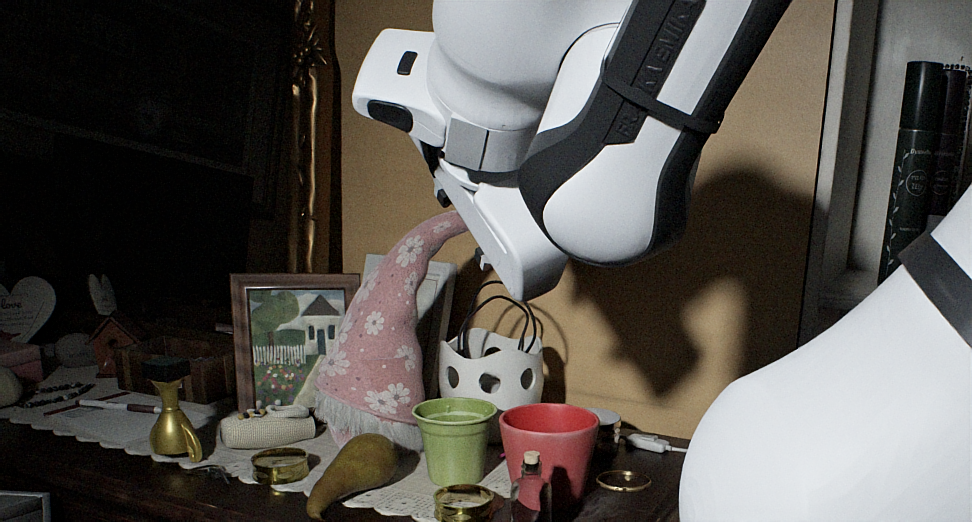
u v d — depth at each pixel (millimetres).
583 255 495
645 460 1093
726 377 1165
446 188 675
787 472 258
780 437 263
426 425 941
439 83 534
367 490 950
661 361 1191
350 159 1274
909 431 248
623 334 1200
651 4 367
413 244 1005
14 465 982
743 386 290
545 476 905
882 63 1229
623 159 435
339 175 1288
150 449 1024
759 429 269
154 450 982
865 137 1263
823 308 1154
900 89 1230
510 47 481
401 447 1043
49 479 962
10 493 953
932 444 245
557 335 1236
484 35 476
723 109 407
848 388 261
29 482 1010
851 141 1152
